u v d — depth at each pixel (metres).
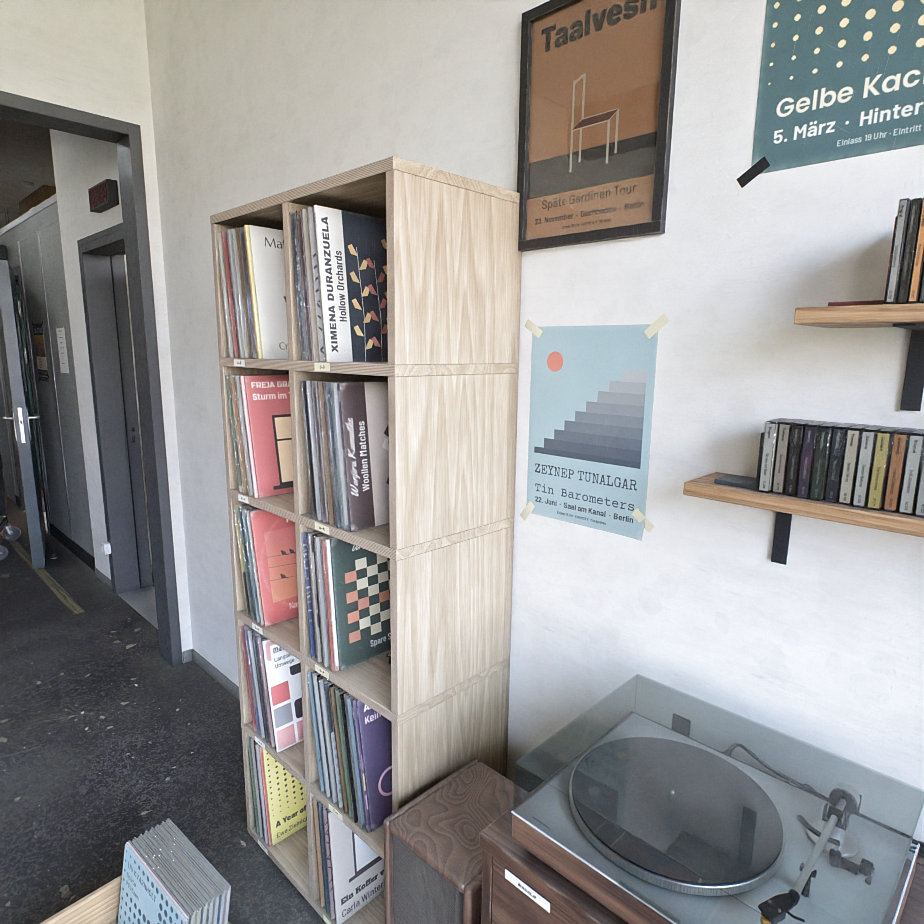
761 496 0.923
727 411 1.074
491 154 1.366
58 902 1.723
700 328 1.089
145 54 2.550
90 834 1.963
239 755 2.352
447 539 1.293
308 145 1.844
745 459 1.063
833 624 0.998
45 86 2.329
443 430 1.240
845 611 0.983
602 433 1.255
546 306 1.313
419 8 1.462
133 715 2.598
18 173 6.441
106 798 2.120
